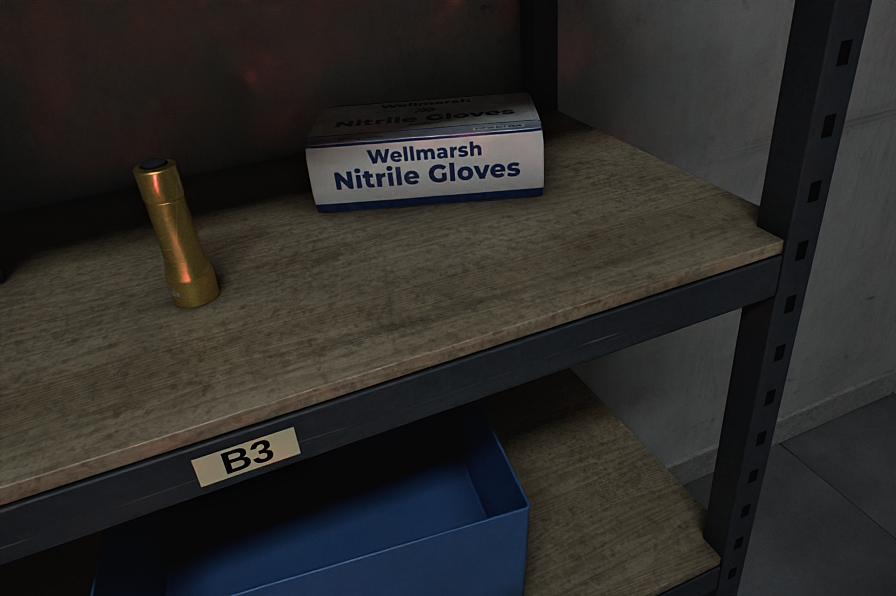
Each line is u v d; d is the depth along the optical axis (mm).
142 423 391
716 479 692
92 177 716
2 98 652
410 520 788
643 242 537
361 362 427
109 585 598
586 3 857
